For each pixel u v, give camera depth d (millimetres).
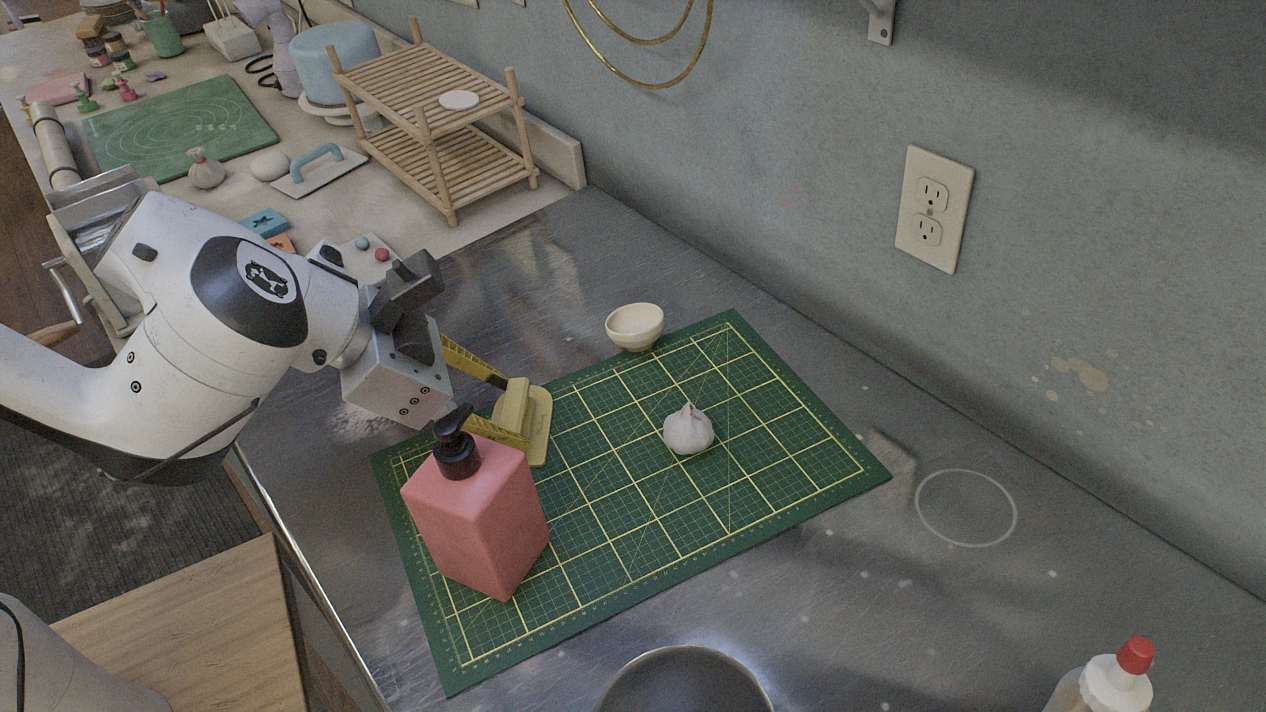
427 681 686
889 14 702
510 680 680
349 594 755
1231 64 523
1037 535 732
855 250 889
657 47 992
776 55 840
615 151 1194
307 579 776
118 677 789
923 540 739
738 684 529
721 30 887
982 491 772
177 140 1570
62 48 2038
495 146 1380
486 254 1133
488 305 1049
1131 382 696
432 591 745
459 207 1258
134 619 892
